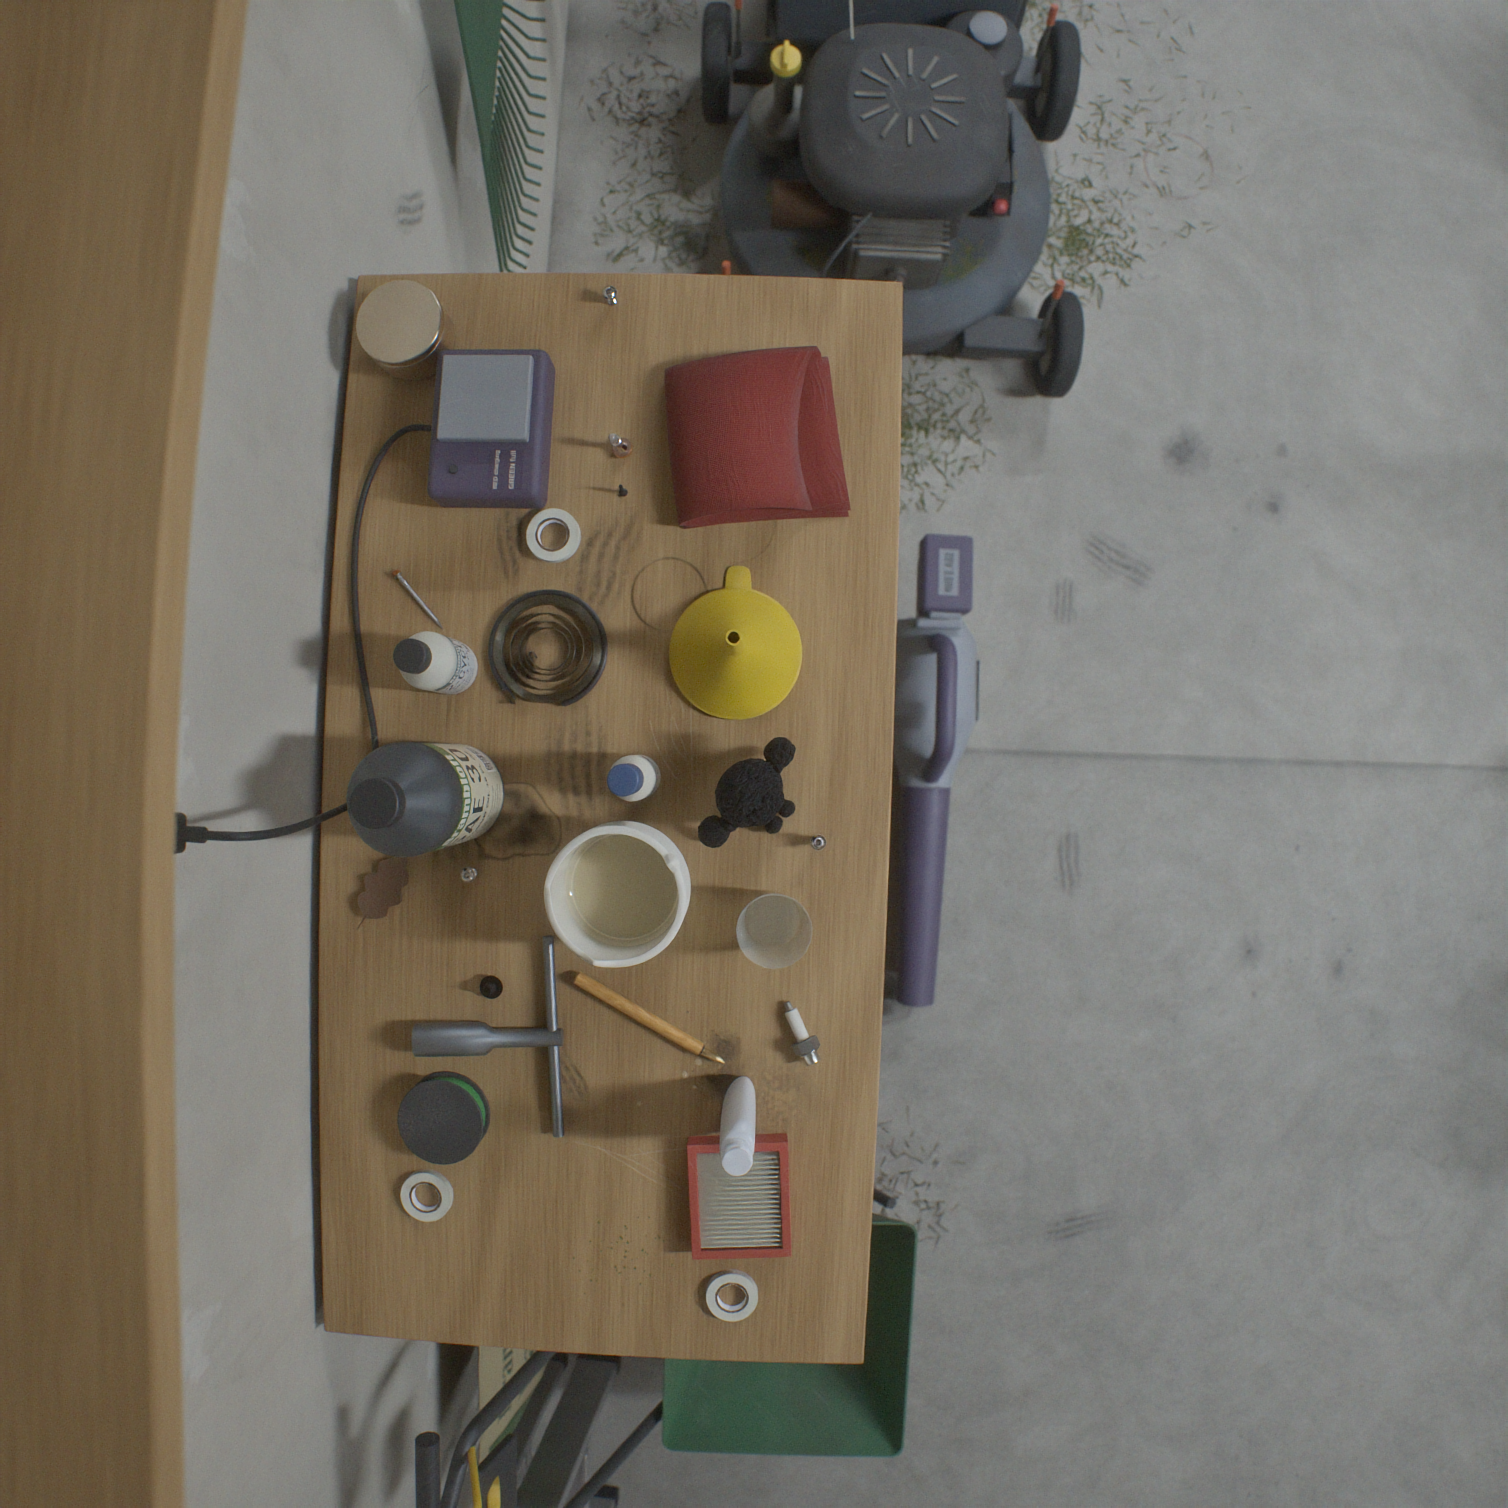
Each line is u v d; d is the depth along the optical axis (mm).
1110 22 1753
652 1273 869
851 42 1381
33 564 308
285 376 786
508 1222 869
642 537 881
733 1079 872
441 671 796
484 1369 1212
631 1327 868
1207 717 1729
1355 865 1724
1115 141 1748
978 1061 1717
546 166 1674
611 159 1747
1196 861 1724
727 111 1656
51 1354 304
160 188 311
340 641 879
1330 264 1744
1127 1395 1705
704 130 1748
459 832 761
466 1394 1400
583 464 882
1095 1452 1703
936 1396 1706
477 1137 843
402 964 874
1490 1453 1703
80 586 308
